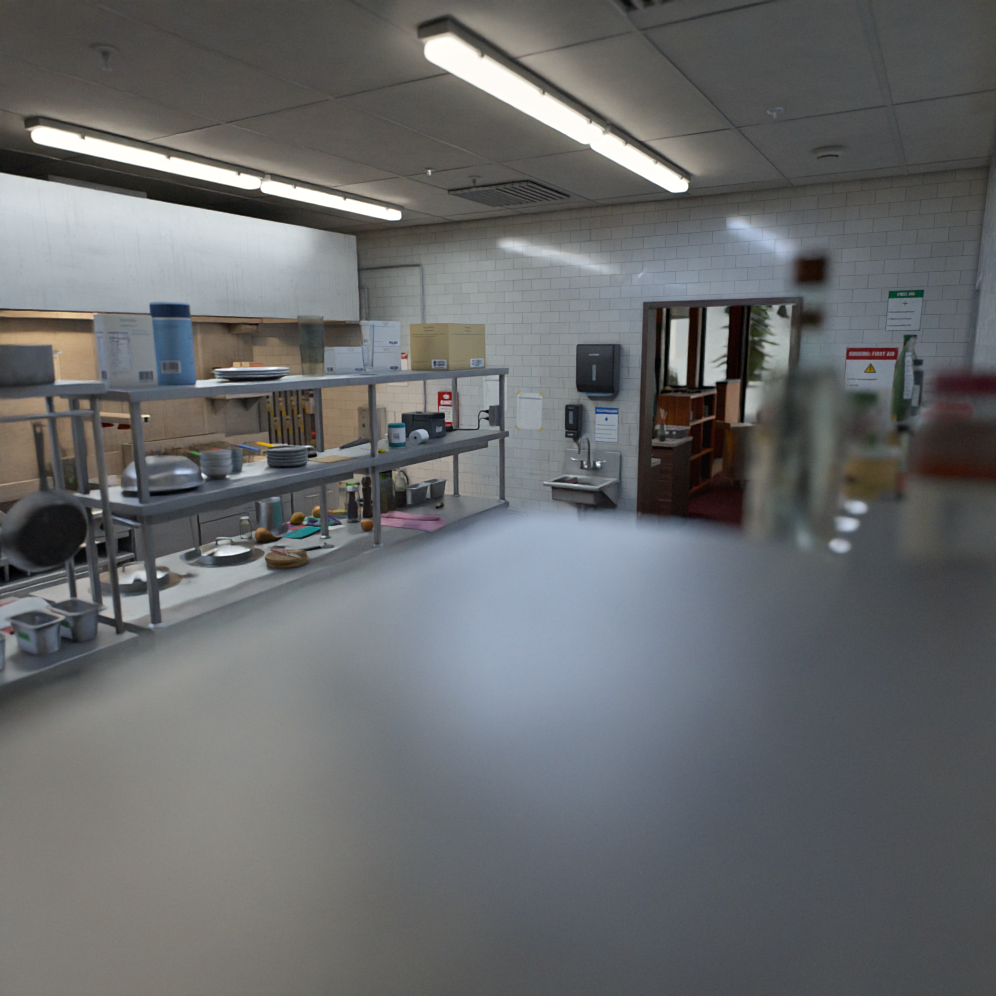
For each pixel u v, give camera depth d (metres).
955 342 4.255
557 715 0.275
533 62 2.512
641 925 0.175
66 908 0.182
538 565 0.461
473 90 2.785
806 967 0.163
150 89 2.753
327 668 0.316
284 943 0.171
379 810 0.219
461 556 0.481
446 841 0.205
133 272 3.997
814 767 0.240
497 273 5.654
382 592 0.412
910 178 4.228
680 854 0.200
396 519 3.959
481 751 0.251
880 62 2.521
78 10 2.102
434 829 0.210
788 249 4.609
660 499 7.207
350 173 4.122
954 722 0.268
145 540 2.411
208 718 0.274
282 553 3.185
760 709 0.278
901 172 4.180
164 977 0.162
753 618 0.370
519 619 0.370
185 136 3.374
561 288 5.413
